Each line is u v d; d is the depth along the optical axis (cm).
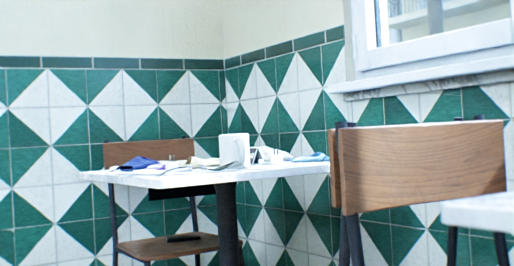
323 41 212.1
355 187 104.5
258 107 251.5
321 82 214.0
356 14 198.4
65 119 238.2
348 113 202.1
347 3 203.8
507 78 147.1
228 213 180.2
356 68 202.9
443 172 115.8
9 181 226.8
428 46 172.6
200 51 269.6
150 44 257.6
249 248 262.9
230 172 146.5
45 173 233.6
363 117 195.8
